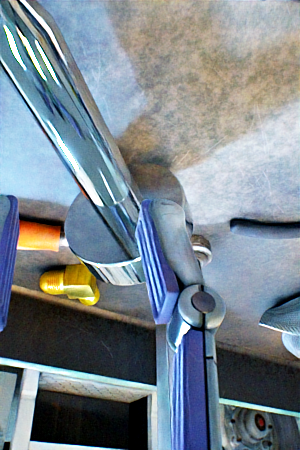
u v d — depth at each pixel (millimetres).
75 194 237
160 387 325
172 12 154
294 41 164
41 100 133
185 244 111
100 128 152
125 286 327
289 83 179
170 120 195
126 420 1927
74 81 135
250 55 168
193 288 99
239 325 393
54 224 260
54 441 1691
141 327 382
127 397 1895
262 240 277
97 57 168
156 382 360
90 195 173
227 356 429
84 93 141
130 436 2004
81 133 146
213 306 95
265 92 183
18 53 120
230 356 432
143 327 383
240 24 158
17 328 312
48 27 122
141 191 200
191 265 106
